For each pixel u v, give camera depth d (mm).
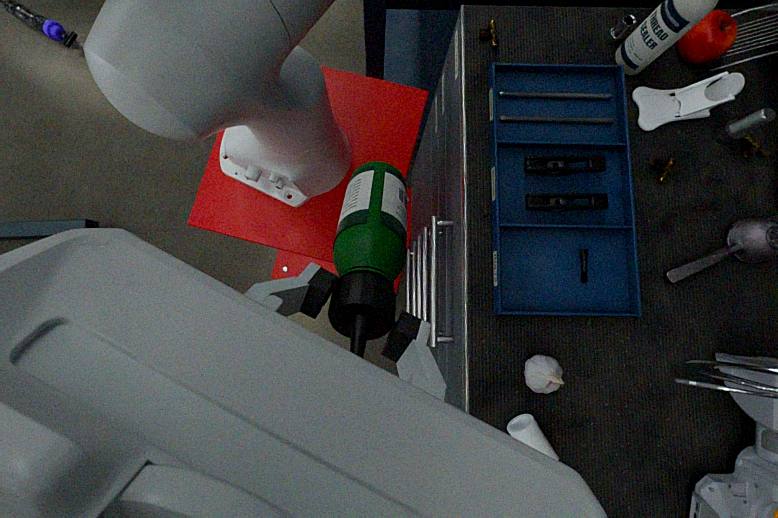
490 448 113
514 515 99
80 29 1560
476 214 531
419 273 792
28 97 1523
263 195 608
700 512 455
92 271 109
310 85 383
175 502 66
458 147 581
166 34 228
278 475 87
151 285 113
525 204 528
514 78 553
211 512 65
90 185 1473
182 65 238
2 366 80
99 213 1458
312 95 384
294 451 93
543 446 457
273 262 1429
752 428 492
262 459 89
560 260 518
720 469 486
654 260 521
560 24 568
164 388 93
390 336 165
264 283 144
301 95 371
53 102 1519
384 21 715
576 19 569
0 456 62
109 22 228
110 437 76
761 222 494
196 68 242
